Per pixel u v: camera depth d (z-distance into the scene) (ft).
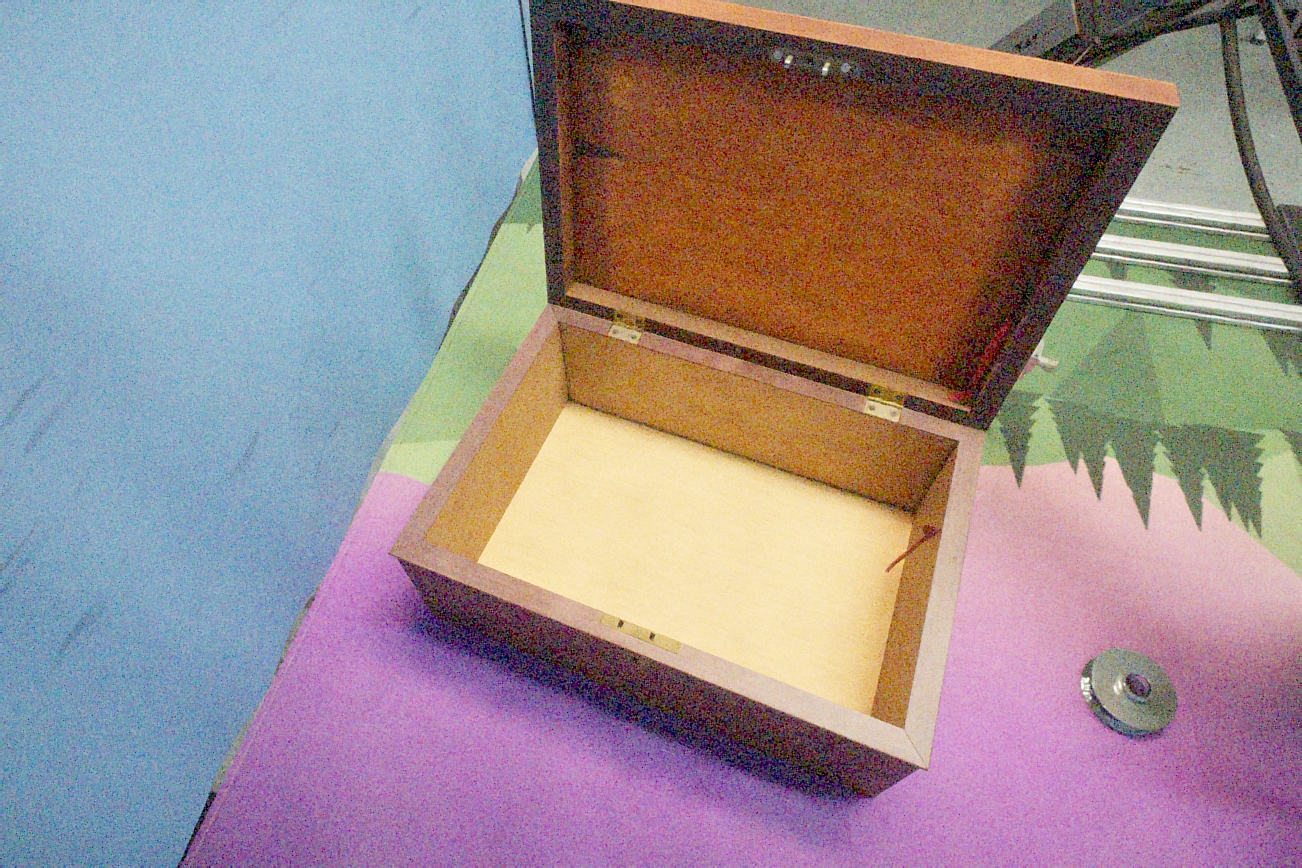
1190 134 6.803
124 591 1.343
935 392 1.799
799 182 1.595
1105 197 1.326
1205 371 2.355
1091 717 1.775
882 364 1.842
